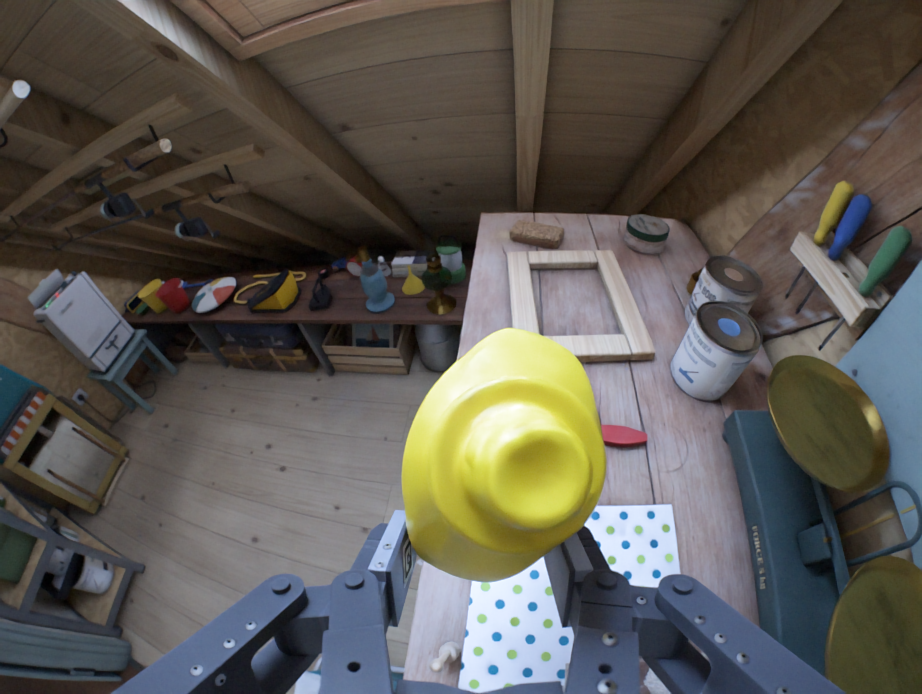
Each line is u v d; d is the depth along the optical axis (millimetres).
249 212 1173
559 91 640
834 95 277
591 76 575
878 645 123
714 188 671
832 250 315
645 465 418
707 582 303
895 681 95
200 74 412
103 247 1473
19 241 966
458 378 96
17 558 570
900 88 170
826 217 315
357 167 1005
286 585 69
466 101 702
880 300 256
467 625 317
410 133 848
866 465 228
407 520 95
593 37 467
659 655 59
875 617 139
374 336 1700
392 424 1487
